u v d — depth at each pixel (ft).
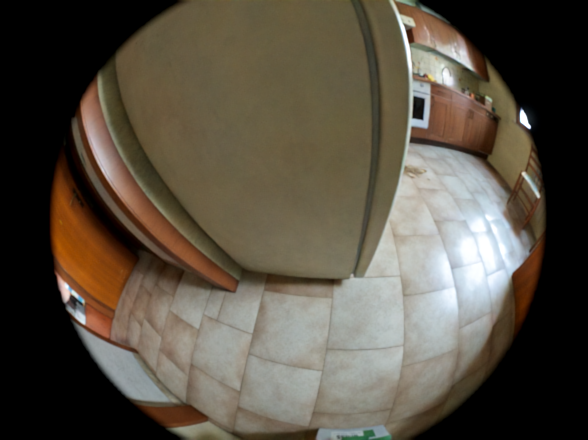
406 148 0.590
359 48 0.295
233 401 0.938
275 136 0.684
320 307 1.915
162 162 0.871
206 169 0.898
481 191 2.299
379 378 1.000
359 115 0.535
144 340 1.486
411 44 1.824
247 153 0.778
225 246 1.805
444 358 0.751
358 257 1.541
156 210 1.079
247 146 0.744
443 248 1.906
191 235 1.560
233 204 1.139
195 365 1.349
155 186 1.064
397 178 0.729
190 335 1.760
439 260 1.809
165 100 0.486
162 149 0.774
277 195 0.995
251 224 1.308
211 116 0.608
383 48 0.260
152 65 0.247
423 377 0.715
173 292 2.419
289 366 1.392
